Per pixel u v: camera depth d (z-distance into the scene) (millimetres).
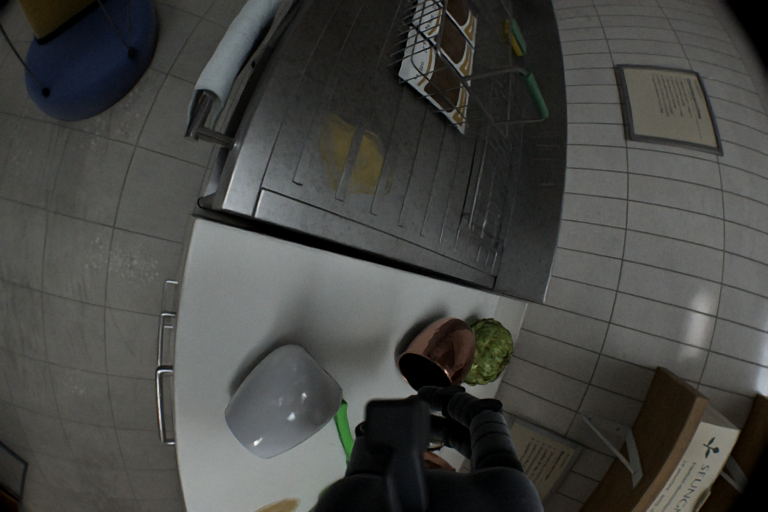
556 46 496
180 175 788
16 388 300
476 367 389
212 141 215
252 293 204
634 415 287
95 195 582
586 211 461
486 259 548
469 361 302
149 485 739
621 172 397
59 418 457
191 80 716
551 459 386
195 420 180
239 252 192
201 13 633
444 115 370
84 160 523
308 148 239
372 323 304
